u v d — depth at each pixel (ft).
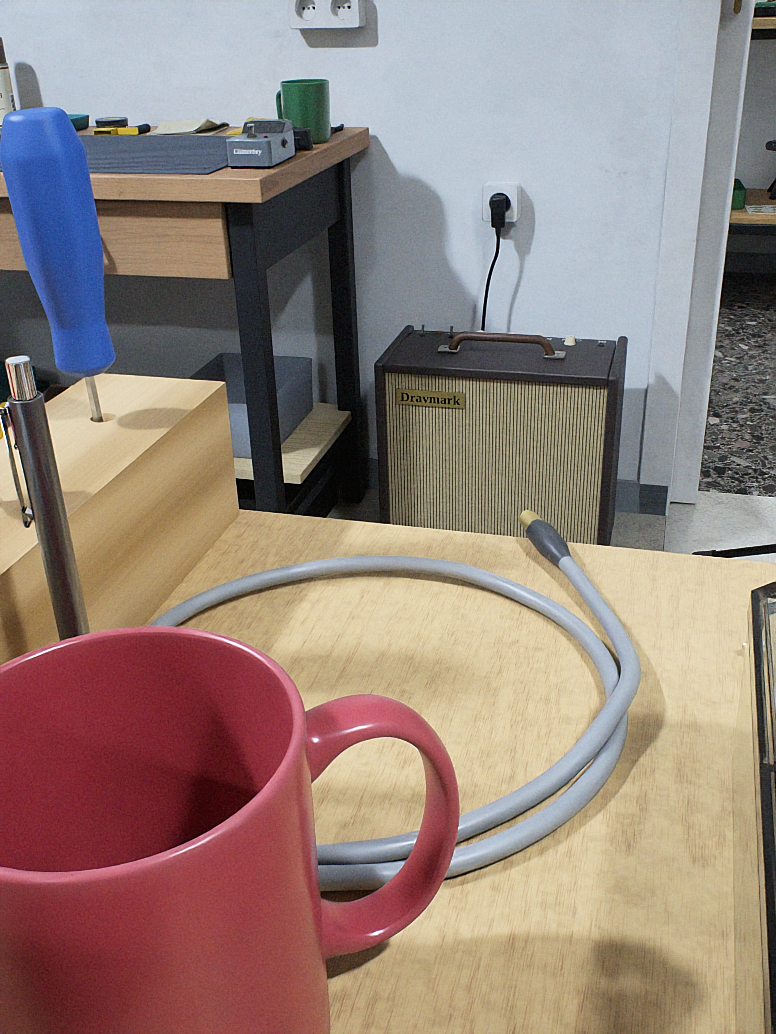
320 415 6.963
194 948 0.647
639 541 6.713
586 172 6.200
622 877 1.008
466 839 1.059
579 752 1.119
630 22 5.785
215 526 1.629
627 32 5.811
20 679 0.796
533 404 5.864
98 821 0.892
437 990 0.902
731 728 1.200
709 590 1.466
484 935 0.952
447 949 0.940
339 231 6.471
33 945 0.622
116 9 6.495
